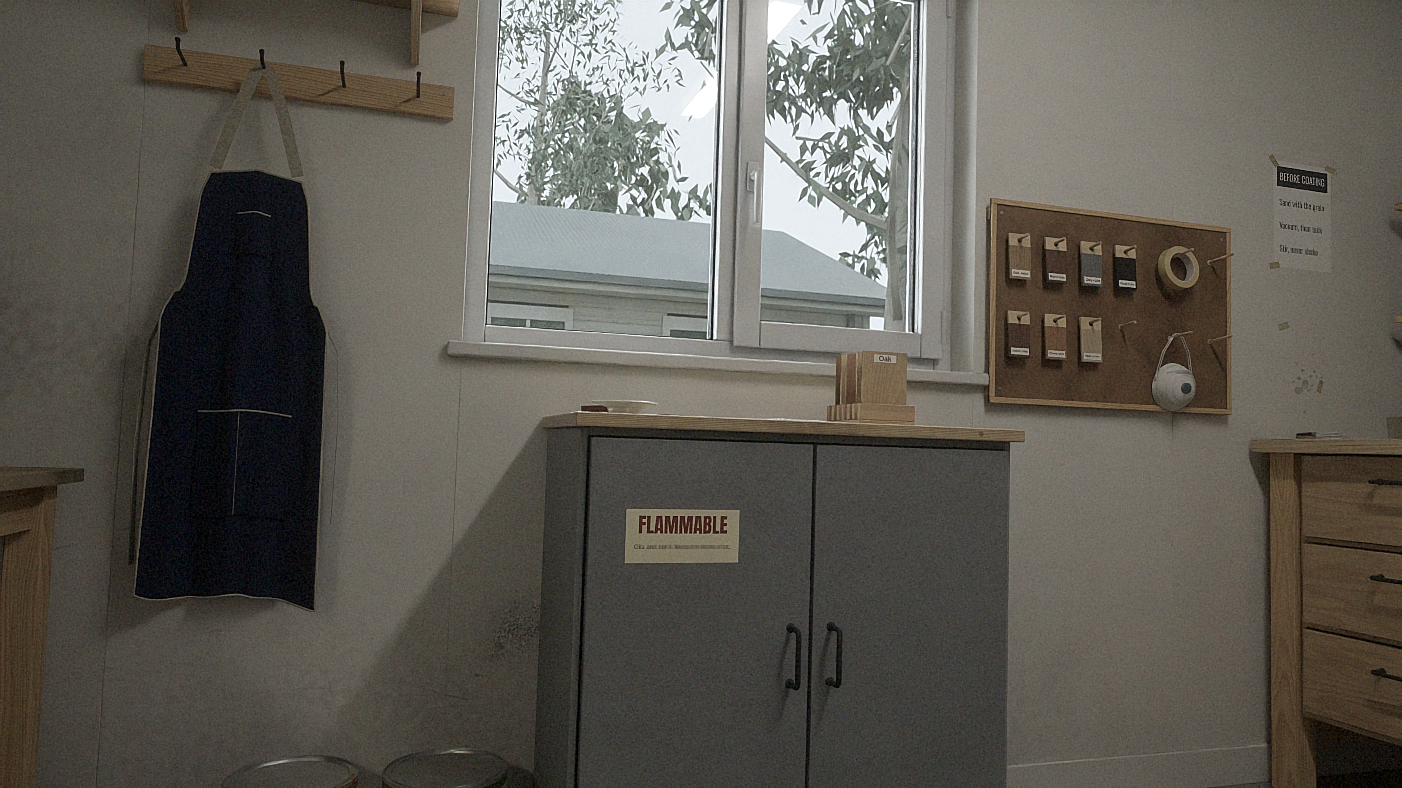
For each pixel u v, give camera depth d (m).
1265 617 2.457
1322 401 2.554
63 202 1.680
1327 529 2.274
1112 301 2.333
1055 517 2.277
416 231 1.861
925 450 1.707
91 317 1.684
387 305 1.837
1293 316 2.538
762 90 2.180
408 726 1.810
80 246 1.684
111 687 1.664
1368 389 2.607
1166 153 2.435
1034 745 2.227
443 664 1.835
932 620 1.694
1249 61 2.536
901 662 1.671
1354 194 2.628
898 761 1.659
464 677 1.845
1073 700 2.266
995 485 1.747
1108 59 2.394
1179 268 2.402
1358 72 2.656
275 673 1.745
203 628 1.713
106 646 1.665
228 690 1.720
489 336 1.986
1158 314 2.374
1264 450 2.406
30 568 1.531
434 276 1.867
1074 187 2.343
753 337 2.143
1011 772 2.191
